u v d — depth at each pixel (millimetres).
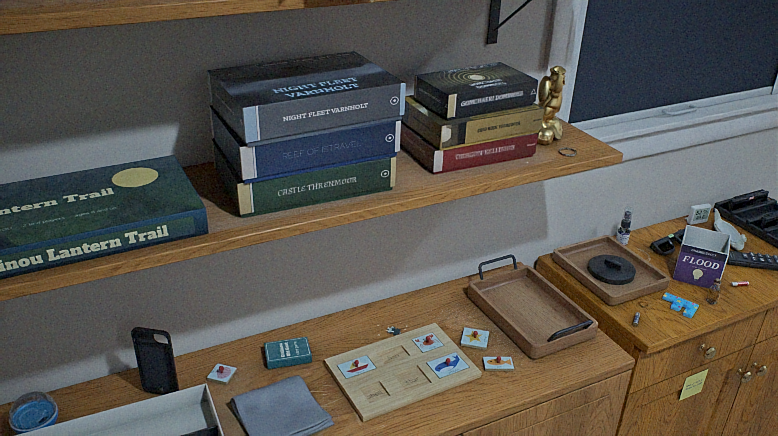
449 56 1455
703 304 1681
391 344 1503
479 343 1522
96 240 1015
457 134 1266
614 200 1909
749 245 1922
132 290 1374
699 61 1849
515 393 1404
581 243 1849
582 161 1367
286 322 1587
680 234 1918
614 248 1867
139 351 1336
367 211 1182
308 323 1577
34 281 977
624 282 1723
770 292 1732
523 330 1561
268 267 1495
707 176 2049
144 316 1414
